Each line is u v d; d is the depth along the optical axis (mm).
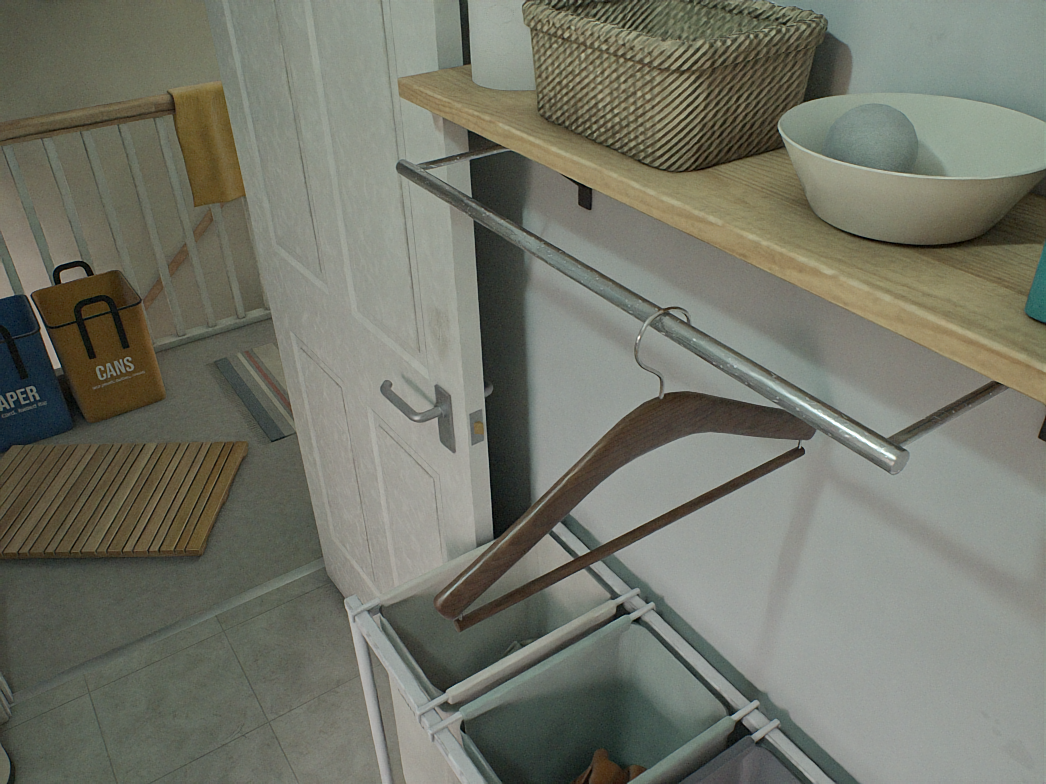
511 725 1235
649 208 692
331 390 1818
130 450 2891
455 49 1029
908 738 976
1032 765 843
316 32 1281
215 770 1961
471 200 880
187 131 3158
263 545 2556
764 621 1129
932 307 518
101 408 3076
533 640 1526
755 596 1127
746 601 1147
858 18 735
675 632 1261
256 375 3314
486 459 1375
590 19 723
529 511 698
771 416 820
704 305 1022
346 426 1821
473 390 1292
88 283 3161
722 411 770
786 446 984
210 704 2106
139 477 2773
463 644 1488
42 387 2928
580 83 766
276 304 1922
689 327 658
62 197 3050
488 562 688
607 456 708
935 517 842
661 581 1312
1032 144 606
